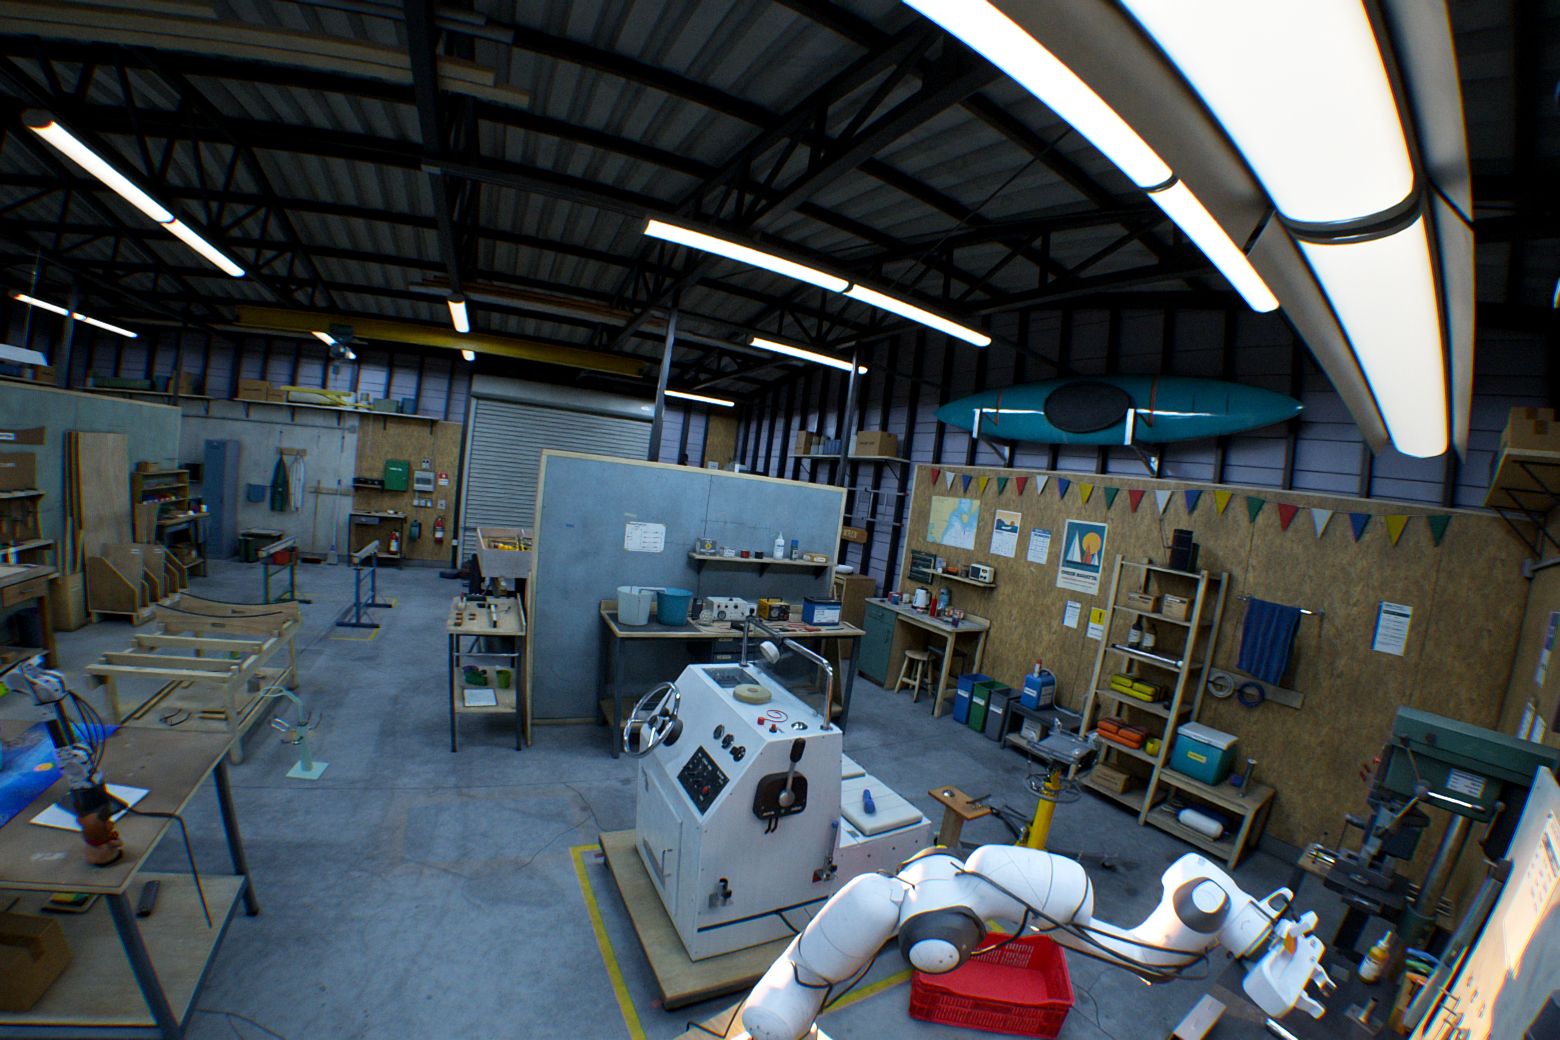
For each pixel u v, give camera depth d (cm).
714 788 181.5
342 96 245.5
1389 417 87.1
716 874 178.7
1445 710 212.8
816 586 490.1
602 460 384.3
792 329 726.4
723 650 389.5
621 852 238.2
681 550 424.4
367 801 246.7
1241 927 62.9
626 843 245.8
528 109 281.9
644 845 226.8
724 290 596.0
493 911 199.8
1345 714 263.6
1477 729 104.0
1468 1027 43.0
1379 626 251.5
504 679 366.2
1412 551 237.3
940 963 64.8
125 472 384.5
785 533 467.1
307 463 712.6
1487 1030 37.1
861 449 677.9
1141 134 36.6
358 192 381.1
